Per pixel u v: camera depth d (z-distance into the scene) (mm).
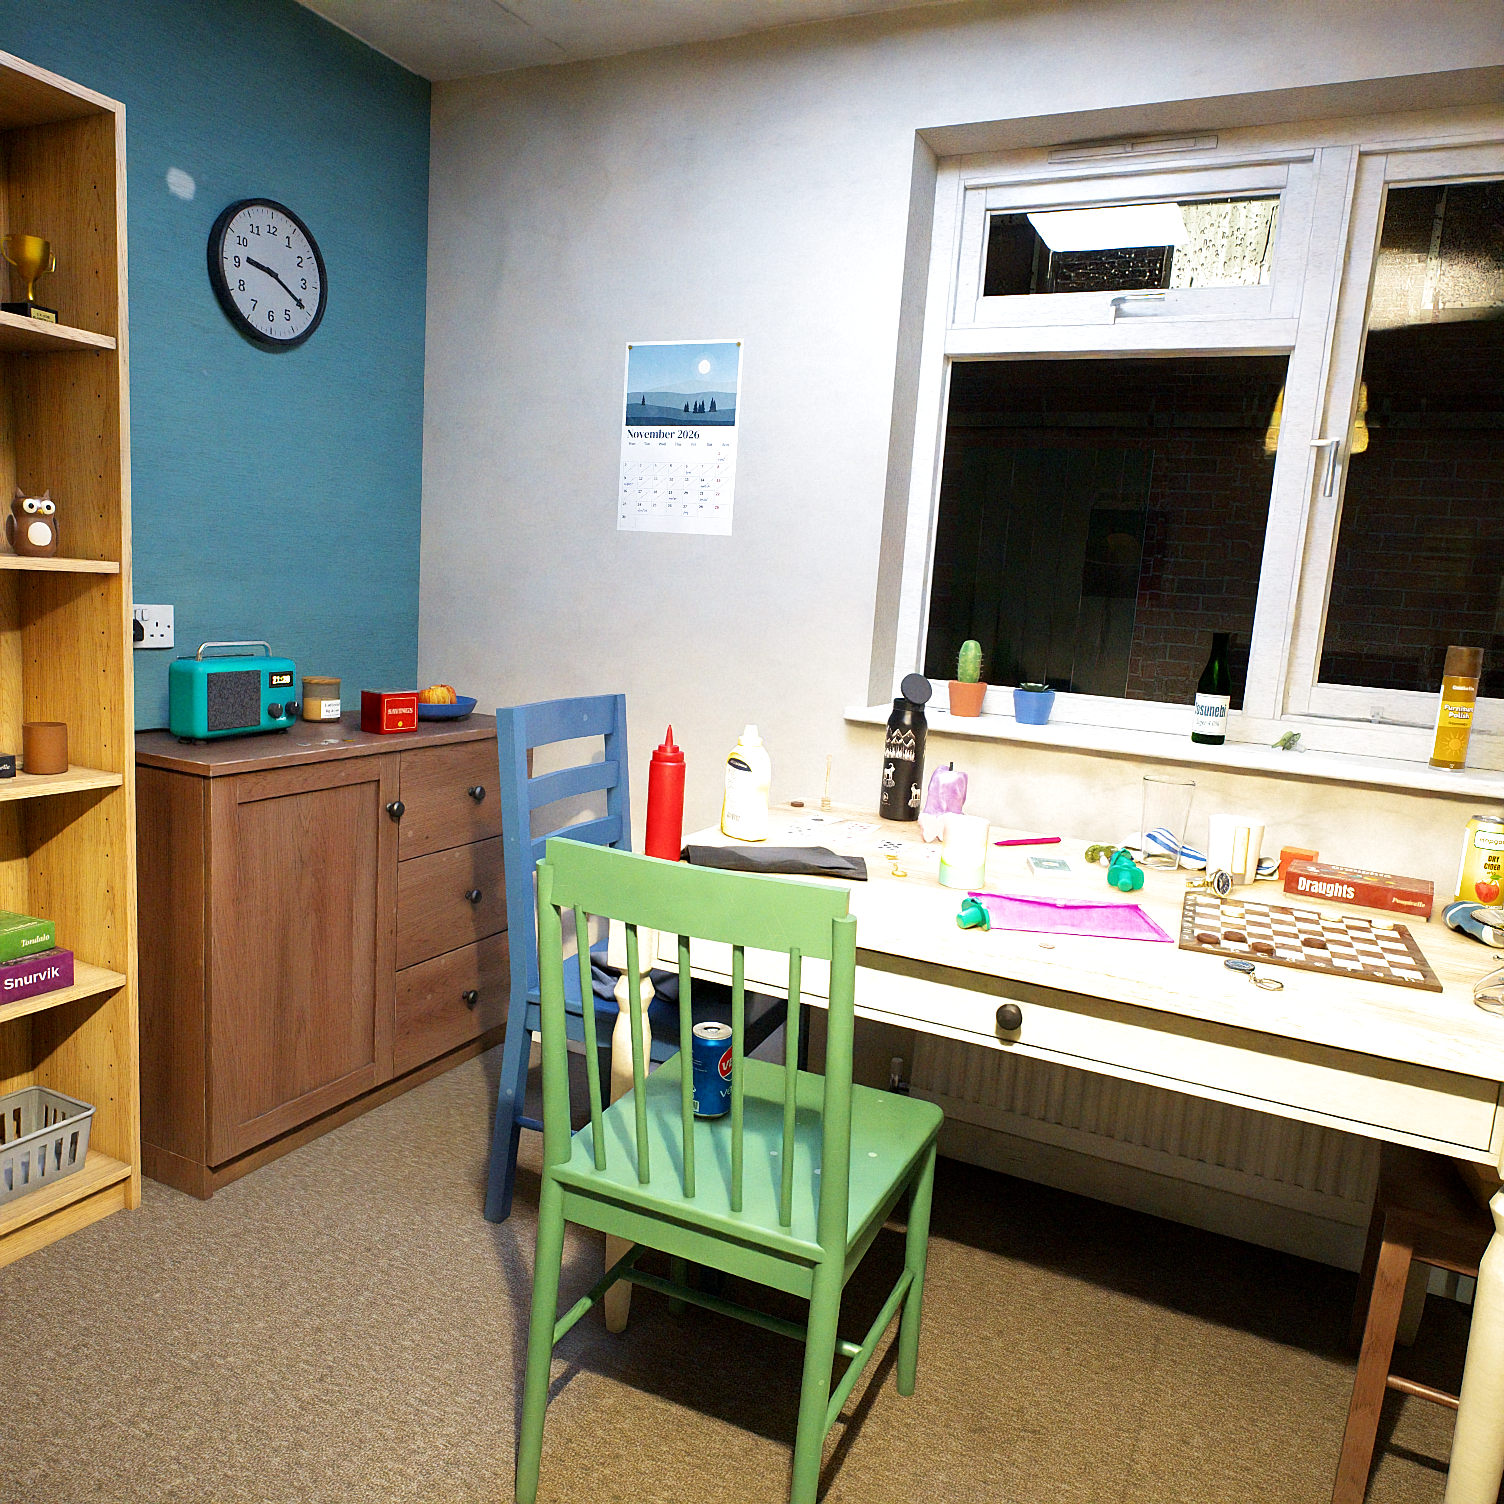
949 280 2426
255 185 2363
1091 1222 2245
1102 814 2260
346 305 2616
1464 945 1593
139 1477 1475
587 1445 1581
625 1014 1736
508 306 2735
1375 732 2171
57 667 1987
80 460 1902
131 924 1985
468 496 2846
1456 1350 1924
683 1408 1665
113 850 1974
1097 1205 2310
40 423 1936
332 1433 1571
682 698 2644
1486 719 2109
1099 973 1390
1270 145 2141
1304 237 2134
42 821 2051
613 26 2424
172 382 2253
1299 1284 2084
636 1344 1796
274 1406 1613
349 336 2635
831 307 2388
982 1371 1789
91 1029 2055
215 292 2312
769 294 2445
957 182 2396
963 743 2366
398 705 2442
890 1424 1662
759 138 2417
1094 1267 2093
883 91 2293
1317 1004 1304
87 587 1929
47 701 2009
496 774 2687
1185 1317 1963
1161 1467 1615
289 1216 2077
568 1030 2002
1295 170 2147
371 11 2432
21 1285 1835
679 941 1275
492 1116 2507
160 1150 2146
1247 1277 2095
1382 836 2051
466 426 2826
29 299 1800
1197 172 2219
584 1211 1433
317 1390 1650
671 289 2544
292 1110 2245
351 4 2407
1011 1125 2306
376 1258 1970
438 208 2792
